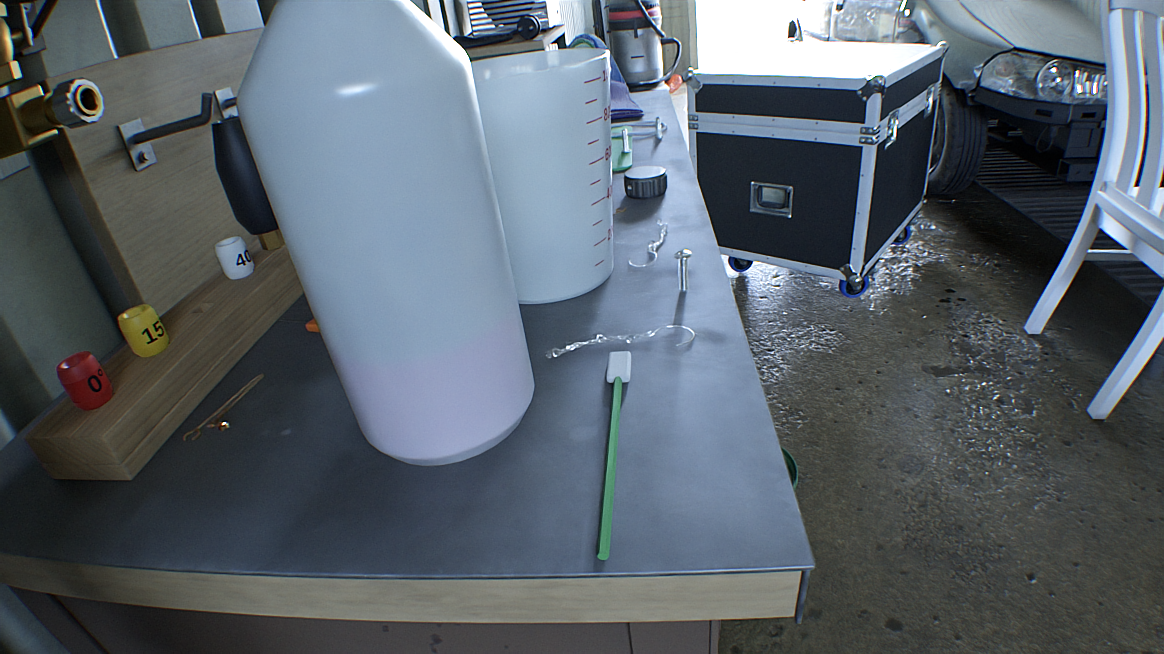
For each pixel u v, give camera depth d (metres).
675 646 0.265
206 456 0.285
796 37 4.684
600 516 0.228
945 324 1.803
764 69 1.757
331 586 0.226
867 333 1.810
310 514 0.245
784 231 1.869
